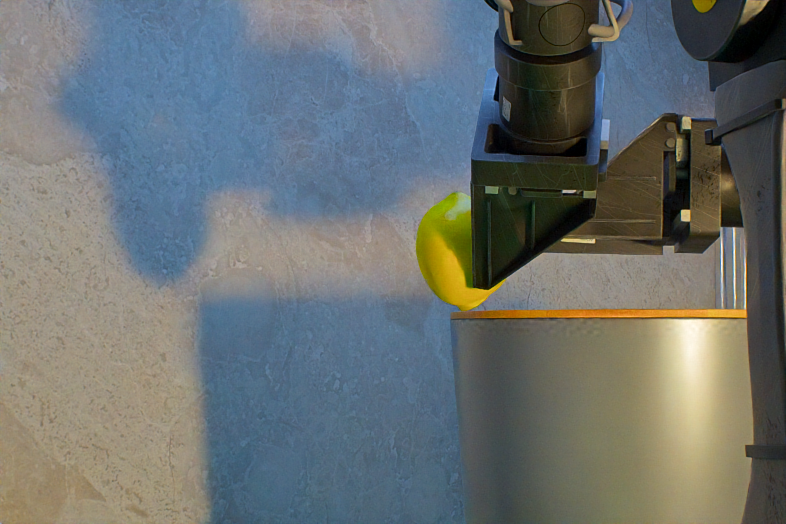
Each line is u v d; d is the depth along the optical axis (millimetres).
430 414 1478
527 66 824
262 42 1376
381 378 1443
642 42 1682
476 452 975
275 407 1369
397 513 1448
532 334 926
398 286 1460
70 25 1261
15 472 1216
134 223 1290
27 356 1226
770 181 541
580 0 802
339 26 1429
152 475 1291
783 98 532
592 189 844
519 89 840
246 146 1361
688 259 1714
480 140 858
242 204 1356
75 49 1263
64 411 1244
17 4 1233
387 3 1465
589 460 910
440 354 1488
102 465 1263
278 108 1384
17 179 1227
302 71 1401
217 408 1332
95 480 1258
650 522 903
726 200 913
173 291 1310
